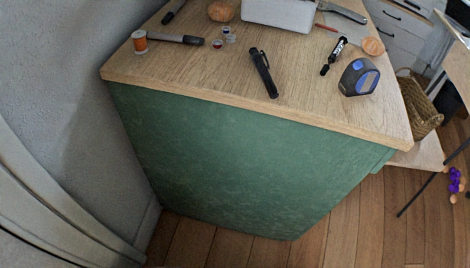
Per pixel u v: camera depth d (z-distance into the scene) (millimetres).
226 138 507
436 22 1394
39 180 309
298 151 479
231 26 525
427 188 1124
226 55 456
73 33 339
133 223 786
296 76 431
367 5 1235
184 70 424
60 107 363
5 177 237
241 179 624
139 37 419
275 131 452
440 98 1356
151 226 933
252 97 392
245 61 447
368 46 484
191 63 437
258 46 481
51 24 280
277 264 910
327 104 394
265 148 499
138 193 789
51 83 325
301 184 572
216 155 567
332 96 407
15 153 249
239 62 444
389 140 369
